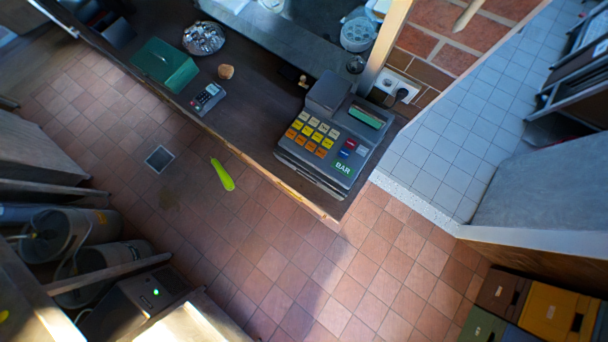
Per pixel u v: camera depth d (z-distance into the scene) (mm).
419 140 1782
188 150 1831
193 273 1536
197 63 988
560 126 1775
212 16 979
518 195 1310
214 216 1653
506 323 1169
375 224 1593
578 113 1563
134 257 1392
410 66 623
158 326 957
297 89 925
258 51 996
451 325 1387
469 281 1460
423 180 1680
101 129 1924
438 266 1494
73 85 2085
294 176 808
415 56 591
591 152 1079
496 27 429
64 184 1635
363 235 1573
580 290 1064
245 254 1563
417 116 774
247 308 1459
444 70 572
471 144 1755
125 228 1651
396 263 1509
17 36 2310
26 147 1507
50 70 2151
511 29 418
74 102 2024
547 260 1024
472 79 1943
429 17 488
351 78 847
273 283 1499
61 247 1240
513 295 1231
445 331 1379
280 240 1583
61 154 1743
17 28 2245
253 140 859
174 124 1913
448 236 1550
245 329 1422
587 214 926
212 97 881
